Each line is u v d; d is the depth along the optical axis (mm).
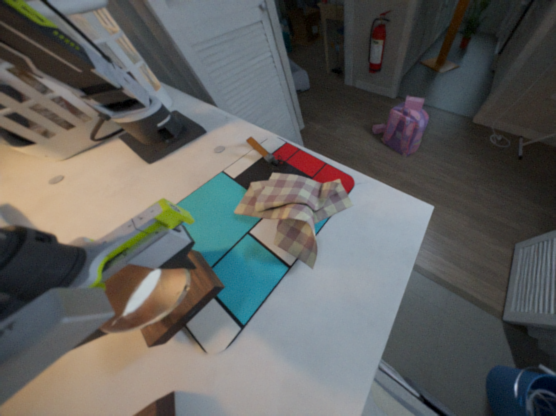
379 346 220
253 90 1003
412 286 1051
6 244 113
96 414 188
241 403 193
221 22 751
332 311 241
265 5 859
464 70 2720
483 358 874
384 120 1984
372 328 230
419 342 907
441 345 901
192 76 818
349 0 1755
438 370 849
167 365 210
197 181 365
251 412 190
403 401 505
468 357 876
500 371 799
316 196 330
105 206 331
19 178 367
